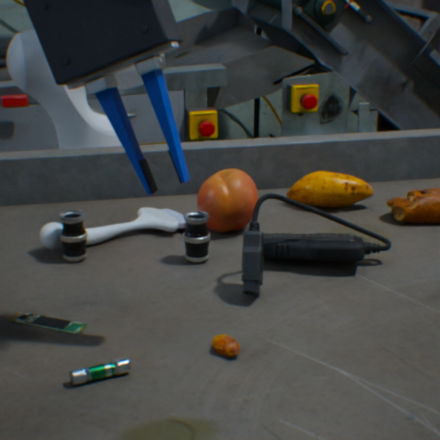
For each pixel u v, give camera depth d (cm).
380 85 230.5
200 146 121.1
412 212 109.1
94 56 71.9
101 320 85.3
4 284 93.7
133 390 72.9
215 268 97.5
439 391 72.5
